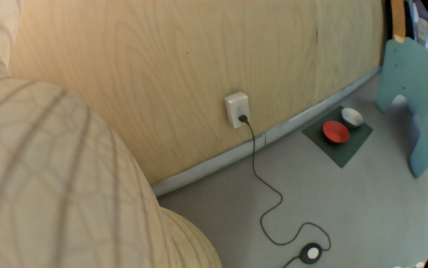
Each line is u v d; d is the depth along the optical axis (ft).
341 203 1.480
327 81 2.324
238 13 1.205
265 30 1.400
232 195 2.096
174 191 2.355
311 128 2.561
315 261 1.078
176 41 1.205
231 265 1.394
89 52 0.932
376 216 1.056
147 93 1.394
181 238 0.834
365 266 0.667
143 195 0.343
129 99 1.352
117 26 0.918
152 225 0.299
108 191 0.224
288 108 2.302
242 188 2.137
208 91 1.634
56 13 0.529
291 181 1.994
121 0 0.786
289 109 2.326
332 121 2.311
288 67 1.817
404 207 0.767
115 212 0.210
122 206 0.236
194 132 1.890
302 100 2.331
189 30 1.181
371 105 2.477
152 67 1.267
